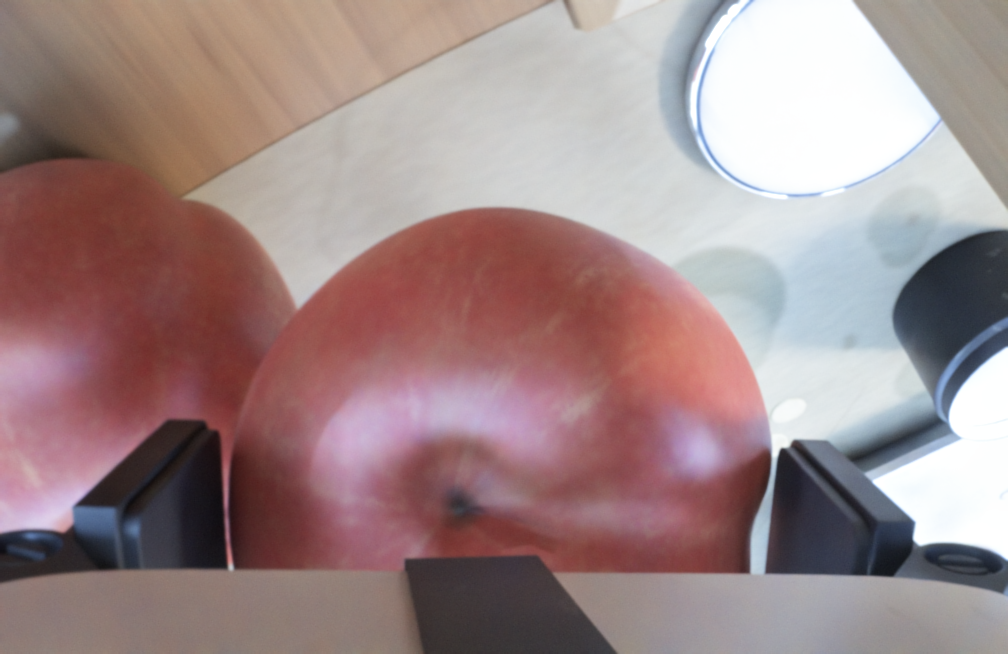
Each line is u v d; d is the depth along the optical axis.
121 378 0.136
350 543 0.117
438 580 0.076
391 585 0.076
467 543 0.122
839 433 0.363
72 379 0.130
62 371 0.129
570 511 0.123
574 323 0.122
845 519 0.128
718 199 0.249
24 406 0.126
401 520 0.119
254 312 0.159
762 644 0.072
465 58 0.187
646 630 0.072
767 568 0.161
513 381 0.119
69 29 0.144
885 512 0.126
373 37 0.175
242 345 0.155
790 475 0.150
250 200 0.190
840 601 0.085
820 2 0.205
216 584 0.072
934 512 0.446
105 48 0.150
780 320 0.298
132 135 0.166
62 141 0.159
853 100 0.232
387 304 0.120
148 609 0.064
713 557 0.138
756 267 0.275
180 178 0.178
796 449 0.154
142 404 0.141
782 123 0.229
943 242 0.298
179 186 0.180
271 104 0.176
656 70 0.209
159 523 0.103
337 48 0.173
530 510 0.122
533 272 0.124
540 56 0.195
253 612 0.066
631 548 0.128
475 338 0.119
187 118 0.169
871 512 0.126
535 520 0.123
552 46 0.194
